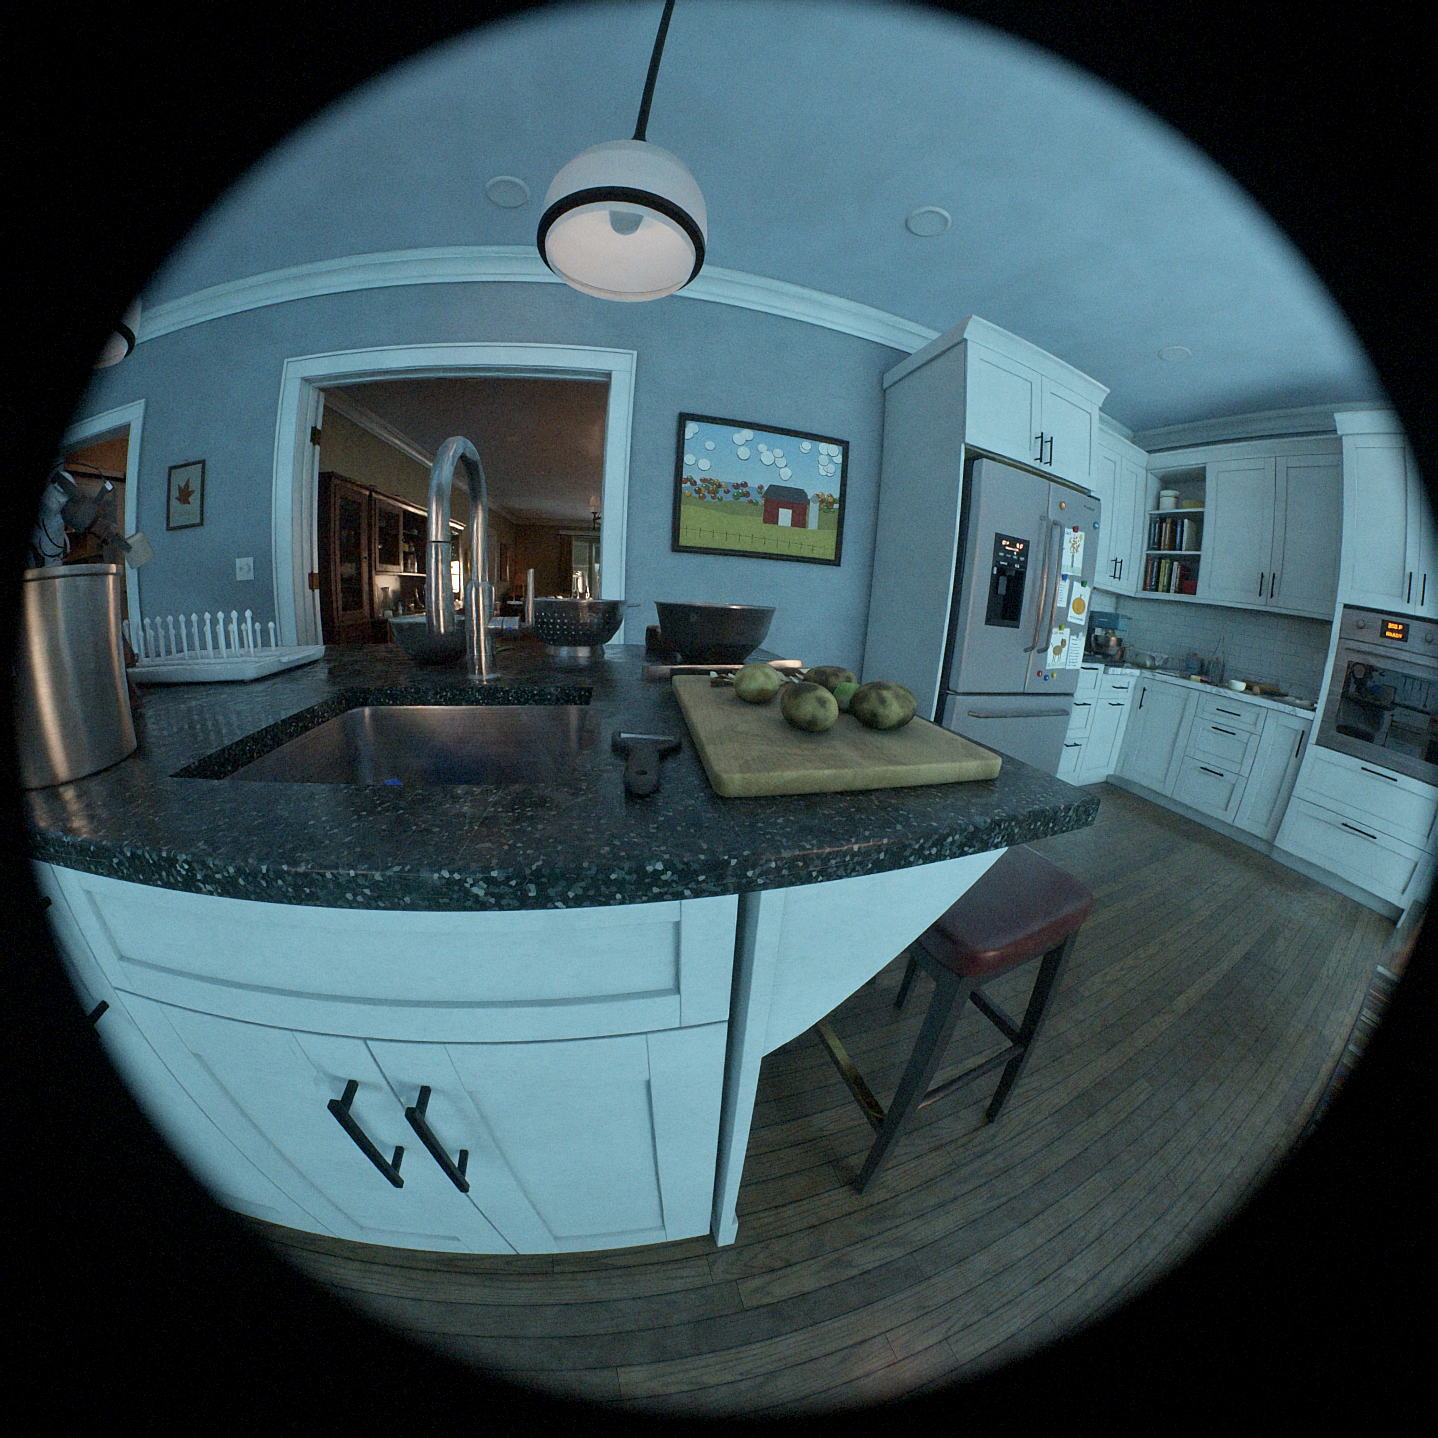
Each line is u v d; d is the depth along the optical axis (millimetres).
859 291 1830
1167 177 642
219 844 182
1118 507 2430
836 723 473
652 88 429
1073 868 1719
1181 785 2147
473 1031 277
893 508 2230
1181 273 1034
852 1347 324
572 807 295
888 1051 939
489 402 3276
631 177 399
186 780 238
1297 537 1522
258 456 1467
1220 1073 656
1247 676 2079
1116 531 2470
